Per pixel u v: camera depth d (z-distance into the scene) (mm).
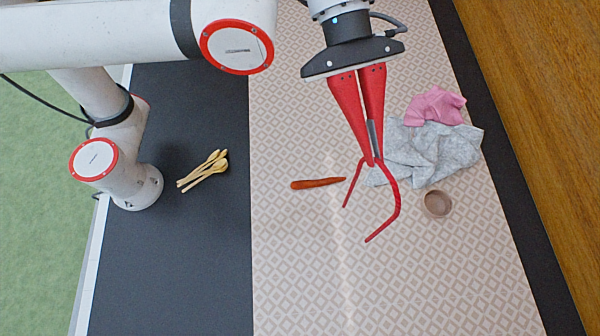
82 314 778
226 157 948
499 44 968
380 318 762
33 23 328
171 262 824
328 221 862
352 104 372
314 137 970
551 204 820
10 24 331
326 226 856
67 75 585
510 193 890
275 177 917
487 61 1035
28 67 365
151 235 854
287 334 750
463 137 919
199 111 1017
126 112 743
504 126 980
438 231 847
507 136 966
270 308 774
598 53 658
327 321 761
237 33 301
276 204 883
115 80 2065
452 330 749
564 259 793
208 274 811
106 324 765
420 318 761
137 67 1096
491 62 1015
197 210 881
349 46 356
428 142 946
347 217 866
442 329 750
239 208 882
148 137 980
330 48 351
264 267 814
